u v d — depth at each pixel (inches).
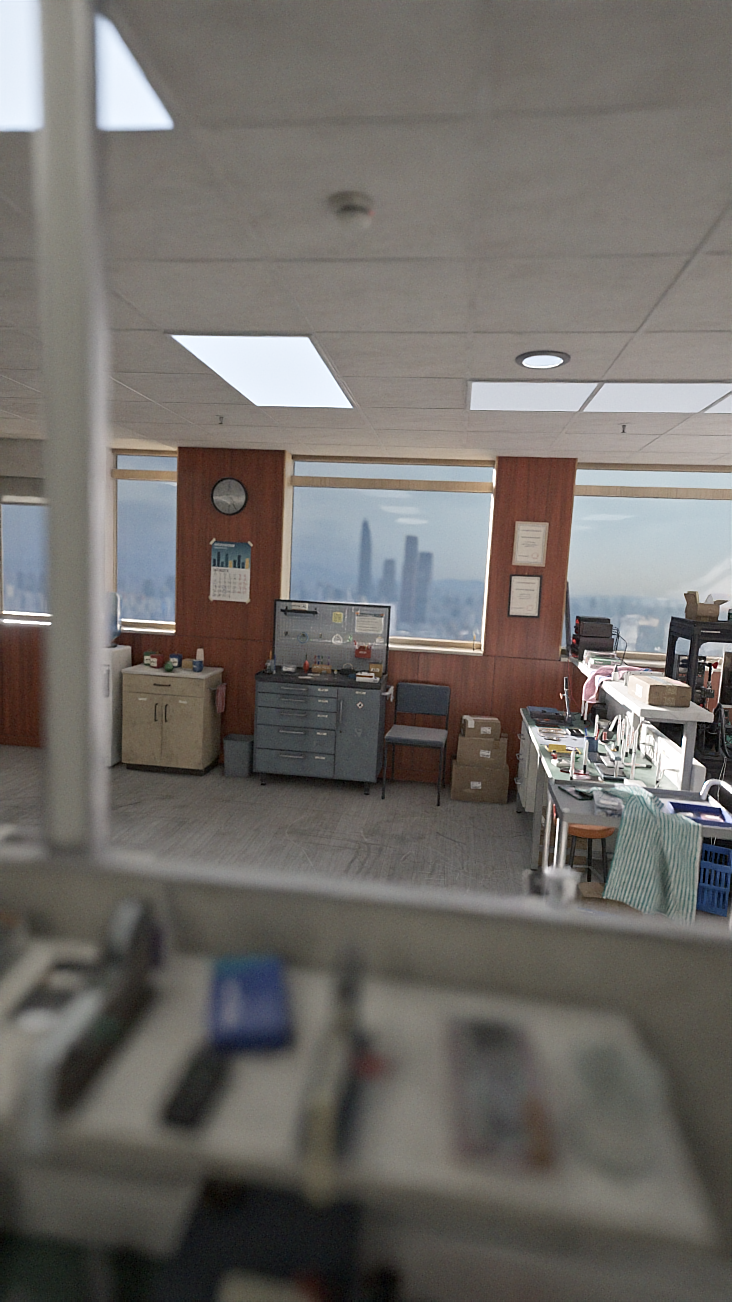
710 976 32.88
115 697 213.75
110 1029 26.19
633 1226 22.94
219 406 155.84
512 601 206.81
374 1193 24.11
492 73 48.42
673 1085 33.70
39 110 32.69
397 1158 24.69
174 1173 36.98
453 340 103.11
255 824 174.94
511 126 53.84
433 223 68.95
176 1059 28.87
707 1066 33.37
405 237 72.08
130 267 83.42
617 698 133.62
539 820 154.52
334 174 61.36
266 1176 24.61
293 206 67.11
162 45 47.57
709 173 59.01
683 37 44.83
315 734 198.94
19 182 66.06
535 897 55.27
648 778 130.57
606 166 58.46
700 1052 33.35
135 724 209.80
